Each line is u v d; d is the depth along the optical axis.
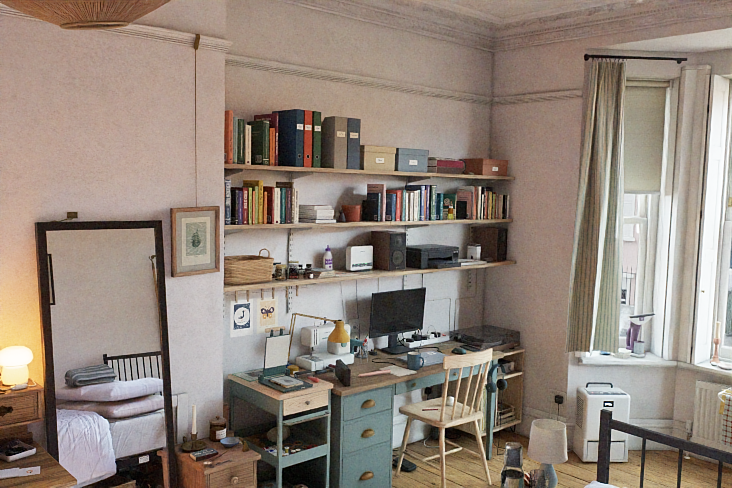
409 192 4.511
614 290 4.772
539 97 4.967
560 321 4.934
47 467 2.651
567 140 4.831
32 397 2.712
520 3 4.421
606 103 4.631
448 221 4.708
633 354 4.920
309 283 3.888
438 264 4.738
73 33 2.918
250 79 3.866
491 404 4.652
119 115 3.078
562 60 4.834
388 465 4.016
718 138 4.696
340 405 3.733
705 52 4.697
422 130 4.821
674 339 4.836
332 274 4.040
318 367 4.074
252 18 3.842
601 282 4.860
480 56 5.170
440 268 4.517
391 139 4.630
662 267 4.925
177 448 3.313
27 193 2.850
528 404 5.168
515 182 5.170
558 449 2.770
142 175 3.172
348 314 4.504
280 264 3.856
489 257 5.132
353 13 4.304
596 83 4.596
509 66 5.166
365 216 4.374
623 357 4.858
